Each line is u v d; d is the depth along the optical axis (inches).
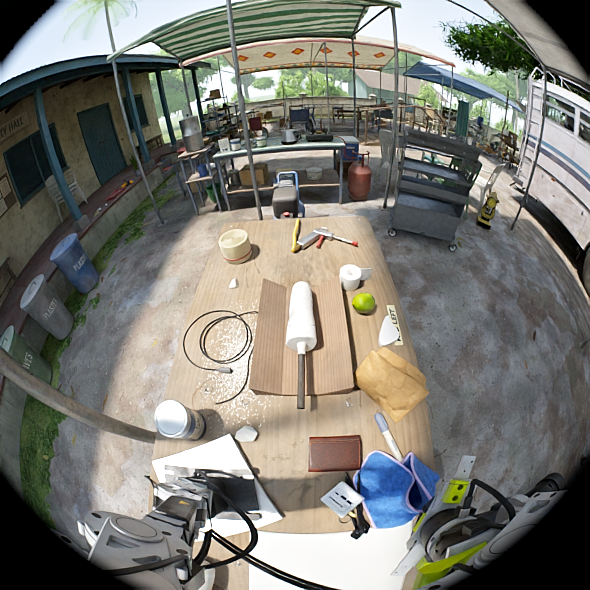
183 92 557.85
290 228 36.34
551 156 55.31
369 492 10.63
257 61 238.90
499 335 46.12
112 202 106.75
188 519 3.96
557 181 56.72
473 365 42.56
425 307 58.41
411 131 51.21
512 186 131.23
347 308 24.45
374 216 94.06
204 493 8.29
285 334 22.13
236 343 22.31
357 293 25.81
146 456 32.61
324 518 9.50
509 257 68.33
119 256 91.19
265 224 37.85
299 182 100.49
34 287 42.31
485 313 52.69
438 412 36.87
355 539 7.24
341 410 16.67
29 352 34.59
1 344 21.24
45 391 6.41
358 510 9.22
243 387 18.71
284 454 14.22
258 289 27.57
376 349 20.51
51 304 49.68
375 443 14.00
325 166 143.19
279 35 87.56
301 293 22.78
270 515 9.66
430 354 47.95
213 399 17.95
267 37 87.22
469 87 219.26
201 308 26.01
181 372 20.01
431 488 8.74
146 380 48.06
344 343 19.20
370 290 25.93
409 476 10.19
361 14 57.60
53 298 51.63
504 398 32.67
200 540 6.88
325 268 29.20
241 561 5.75
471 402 35.81
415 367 18.36
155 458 13.00
